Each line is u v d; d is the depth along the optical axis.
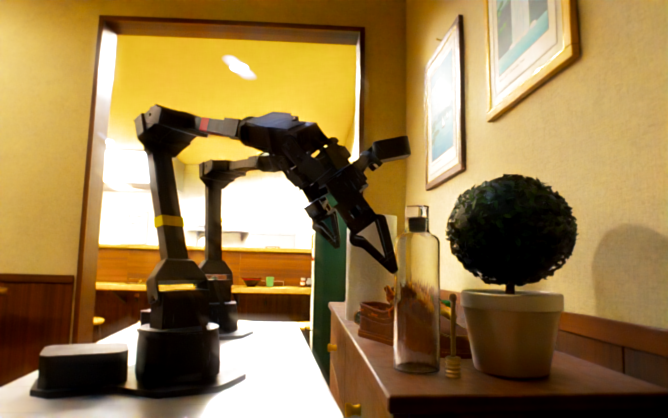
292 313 4.328
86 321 1.927
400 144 0.561
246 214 6.663
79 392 0.585
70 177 1.930
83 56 1.991
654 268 0.561
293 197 6.735
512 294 0.566
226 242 6.601
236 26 2.051
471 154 1.219
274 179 6.746
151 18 2.019
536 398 0.500
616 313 0.629
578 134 0.732
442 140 1.449
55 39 1.991
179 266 0.710
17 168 1.920
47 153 1.935
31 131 1.940
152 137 0.754
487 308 0.579
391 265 0.559
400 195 2.014
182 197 6.630
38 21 1.995
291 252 4.390
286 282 4.356
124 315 4.219
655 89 0.566
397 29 2.099
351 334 0.921
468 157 1.242
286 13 2.072
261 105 4.139
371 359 0.679
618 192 0.633
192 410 0.544
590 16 0.704
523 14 0.908
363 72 2.054
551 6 0.801
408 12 2.052
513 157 0.967
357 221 0.539
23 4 1.999
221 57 3.172
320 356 2.598
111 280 4.253
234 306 1.128
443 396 0.496
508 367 0.571
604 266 0.659
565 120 0.771
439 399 0.494
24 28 1.987
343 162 0.563
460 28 1.302
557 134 0.795
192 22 2.029
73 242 1.902
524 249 0.554
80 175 1.934
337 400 1.285
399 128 2.047
